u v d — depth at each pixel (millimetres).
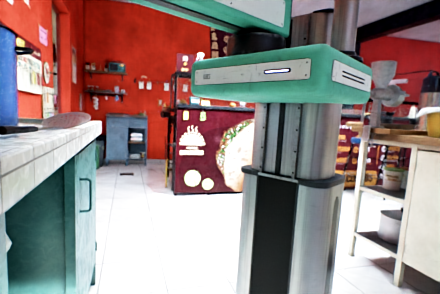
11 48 606
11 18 1795
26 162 368
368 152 3908
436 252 1431
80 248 989
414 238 1541
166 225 2371
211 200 3136
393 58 5962
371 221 2727
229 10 570
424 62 6132
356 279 1697
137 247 1959
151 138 5152
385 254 2042
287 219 819
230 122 3298
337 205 831
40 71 2347
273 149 853
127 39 4846
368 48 5810
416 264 1530
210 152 3278
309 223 783
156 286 1529
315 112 766
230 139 3325
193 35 5062
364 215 2887
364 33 5296
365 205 3243
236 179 3412
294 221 803
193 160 3234
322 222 784
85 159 1084
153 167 4868
